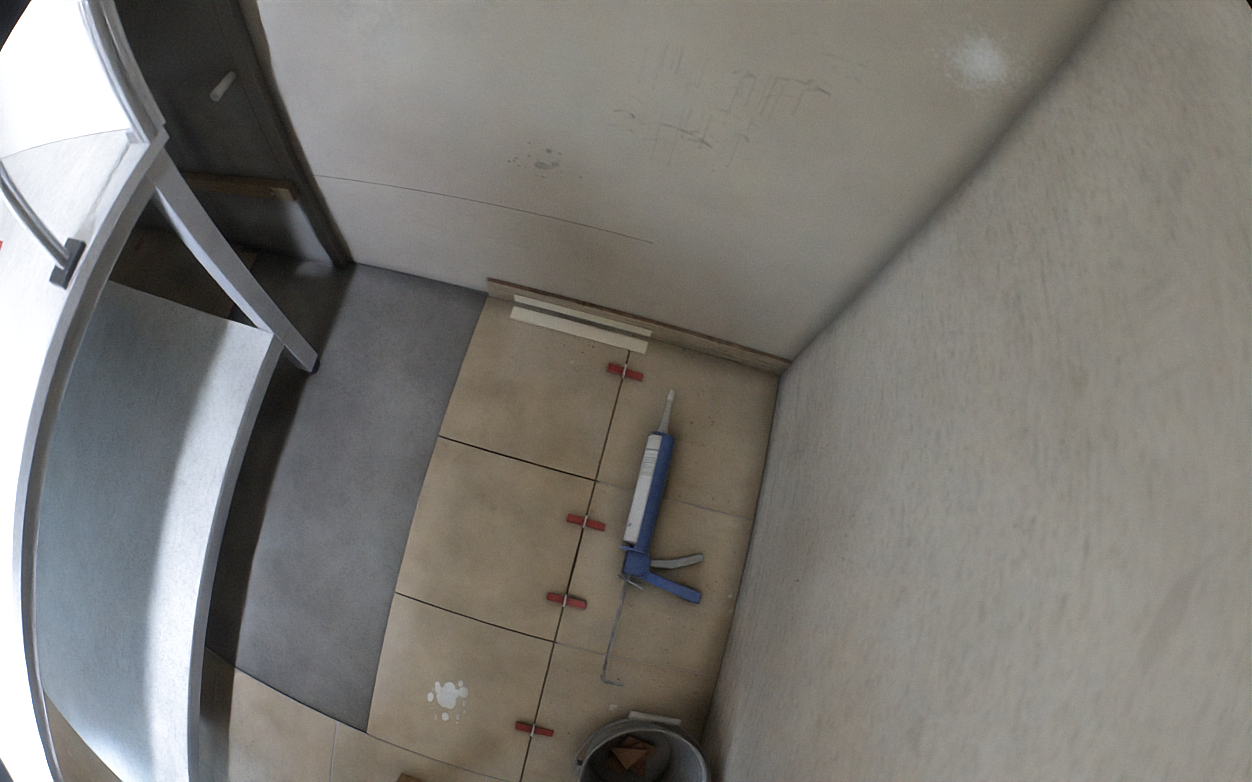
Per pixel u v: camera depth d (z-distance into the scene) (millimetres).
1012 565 396
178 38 491
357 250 1189
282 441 1110
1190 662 159
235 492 1057
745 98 613
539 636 1071
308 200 973
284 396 1139
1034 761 265
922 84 503
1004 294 500
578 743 1013
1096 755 206
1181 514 215
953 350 591
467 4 531
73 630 637
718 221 860
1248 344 163
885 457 704
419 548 1087
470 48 604
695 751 869
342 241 1159
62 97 298
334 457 1121
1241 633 119
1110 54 283
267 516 1057
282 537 1051
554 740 1008
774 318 1089
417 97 702
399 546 1091
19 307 324
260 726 895
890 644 548
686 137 704
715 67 578
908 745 435
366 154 846
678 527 1173
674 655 1094
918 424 638
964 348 567
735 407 1264
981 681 377
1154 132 248
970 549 467
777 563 985
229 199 996
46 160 386
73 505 732
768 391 1286
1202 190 199
